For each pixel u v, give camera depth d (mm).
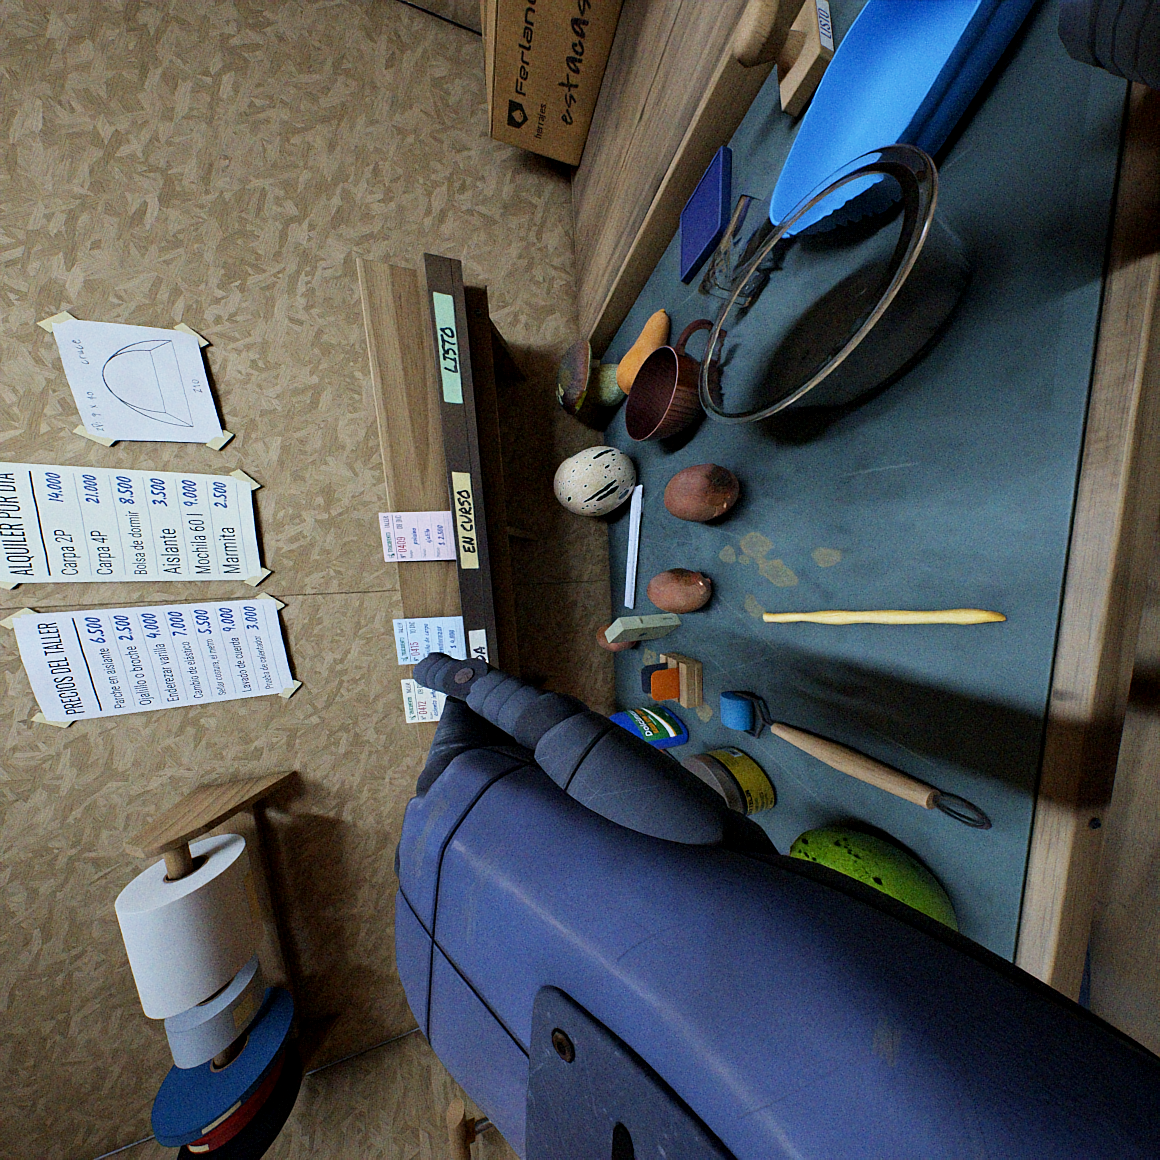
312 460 502
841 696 254
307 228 472
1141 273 129
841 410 235
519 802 57
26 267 398
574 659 665
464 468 393
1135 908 498
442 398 378
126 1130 522
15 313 400
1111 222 135
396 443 406
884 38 177
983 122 162
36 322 405
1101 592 144
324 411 500
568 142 495
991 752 180
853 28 174
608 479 472
